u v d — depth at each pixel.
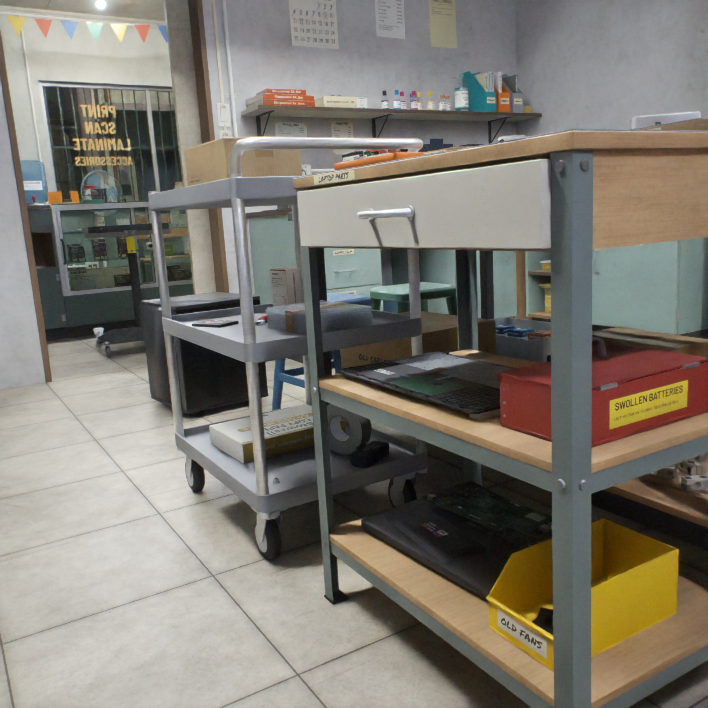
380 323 1.694
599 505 1.327
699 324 3.445
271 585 1.434
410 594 1.107
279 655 1.203
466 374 1.185
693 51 3.737
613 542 1.094
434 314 2.167
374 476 1.585
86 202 4.881
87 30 6.609
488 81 4.422
